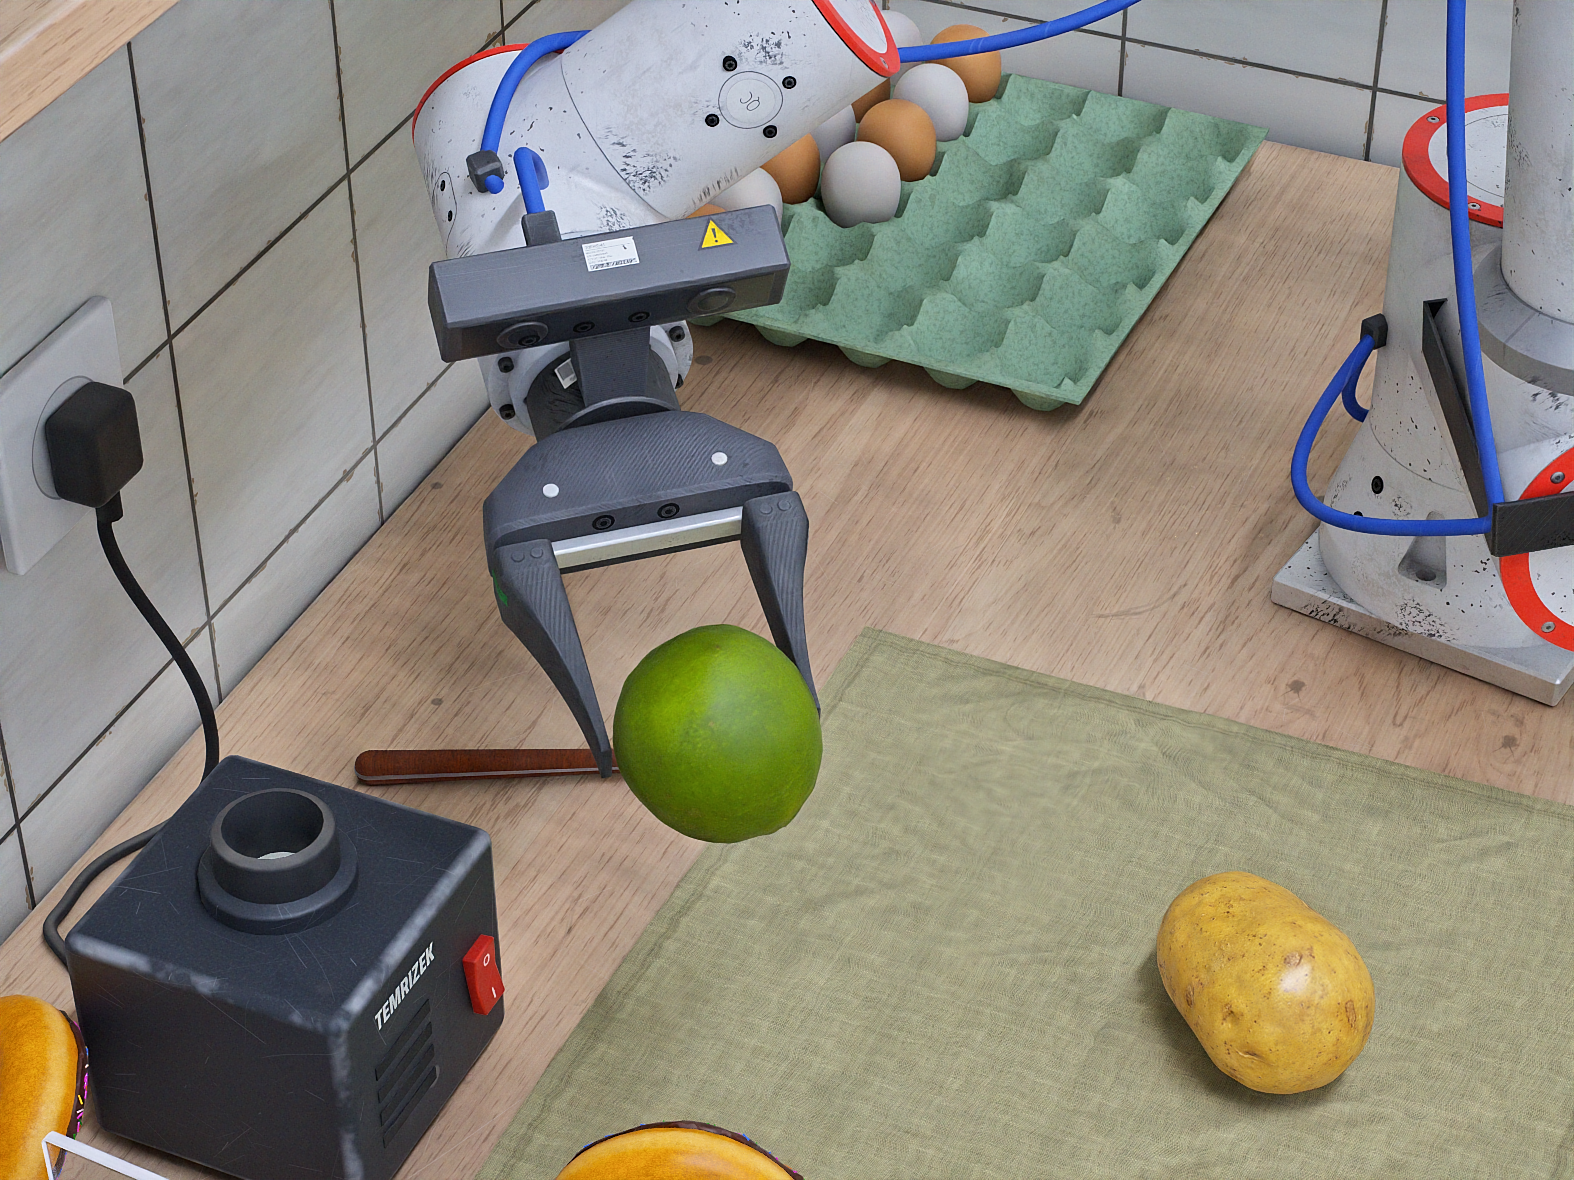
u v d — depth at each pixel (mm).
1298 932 1262
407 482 1629
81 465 1290
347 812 1267
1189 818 1427
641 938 1369
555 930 1374
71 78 835
